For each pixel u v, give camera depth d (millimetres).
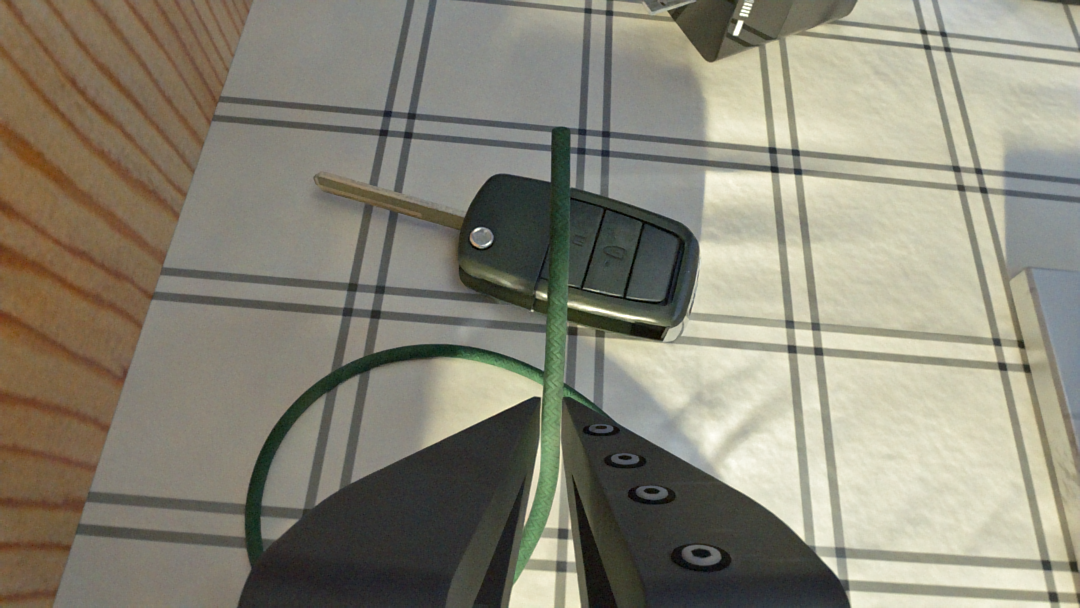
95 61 171
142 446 190
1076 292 220
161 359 201
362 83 249
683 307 206
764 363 214
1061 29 288
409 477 95
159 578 176
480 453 107
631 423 203
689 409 206
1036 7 292
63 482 173
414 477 95
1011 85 271
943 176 250
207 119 234
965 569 191
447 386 203
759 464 200
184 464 189
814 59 269
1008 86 271
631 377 209
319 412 198
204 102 231
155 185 205
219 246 217
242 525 183
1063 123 265
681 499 90
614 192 236
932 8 287
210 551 180
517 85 253
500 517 100
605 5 274
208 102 234
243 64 249
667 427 203
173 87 210
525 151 241
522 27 266
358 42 257
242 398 198
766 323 219
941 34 281
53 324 164
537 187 217
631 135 247
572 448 126
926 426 209
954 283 231
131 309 198
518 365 204
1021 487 202
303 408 195
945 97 266
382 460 193
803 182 244
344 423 197
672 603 68
